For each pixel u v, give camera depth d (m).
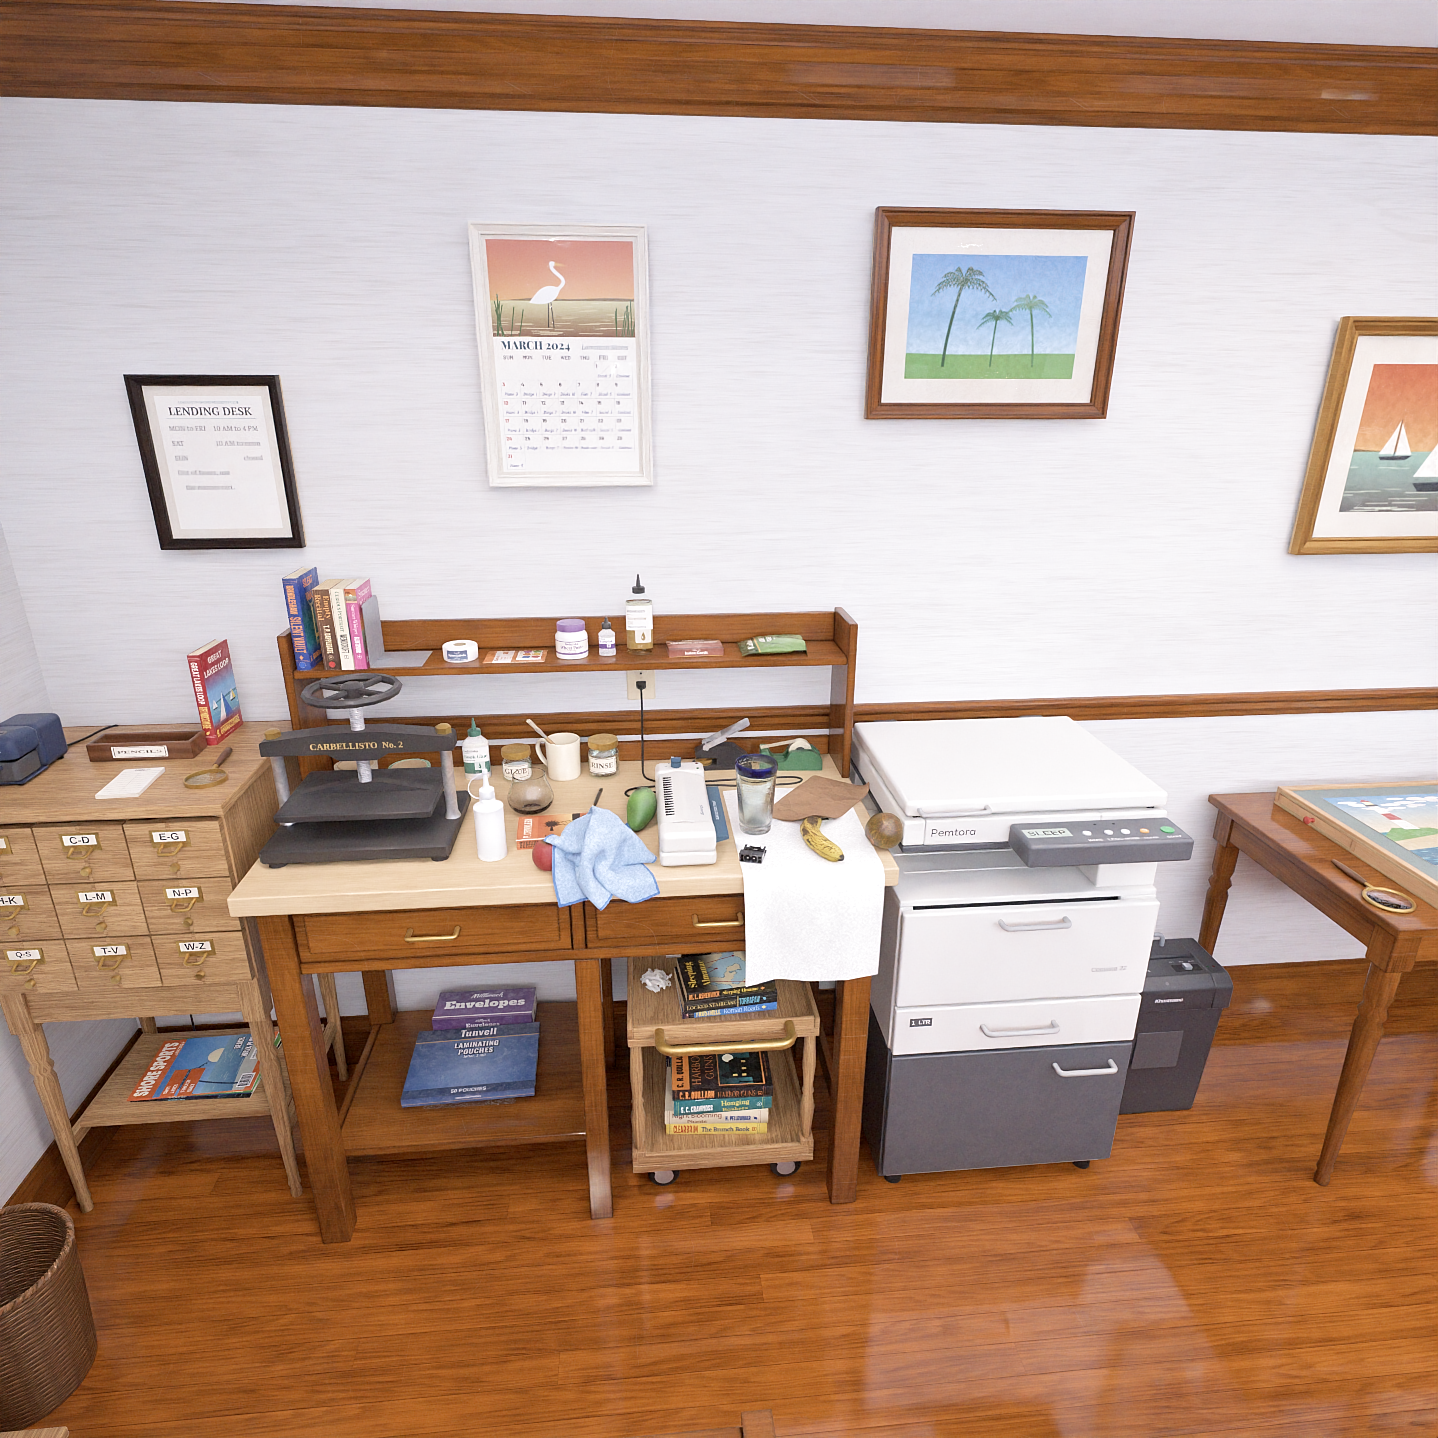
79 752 1.964
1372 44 1.816
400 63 1.730
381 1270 1.954
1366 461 2.198
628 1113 2.374
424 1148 2.026
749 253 1.936
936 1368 1.762
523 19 1.675
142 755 1.917
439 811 1.915
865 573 2.204
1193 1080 2.347
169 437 1.935
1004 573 2.237
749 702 2.293
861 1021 1.934
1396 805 2.312
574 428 2.004
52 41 1.656
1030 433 2.124
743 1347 1.799
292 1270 1.953
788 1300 1.892
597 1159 2.012
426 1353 1.787
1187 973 2.250
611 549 2.128
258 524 2.013
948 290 1.976
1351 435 2.172
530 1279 1.935
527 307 1.911
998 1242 2.020
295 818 1.749
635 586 2.043
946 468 2.134
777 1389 1.725
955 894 1.912
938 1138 2.093
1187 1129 2.327
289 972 1.764
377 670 1.982
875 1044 2.130
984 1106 2.072
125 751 1.910
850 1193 2.104
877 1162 2.146
